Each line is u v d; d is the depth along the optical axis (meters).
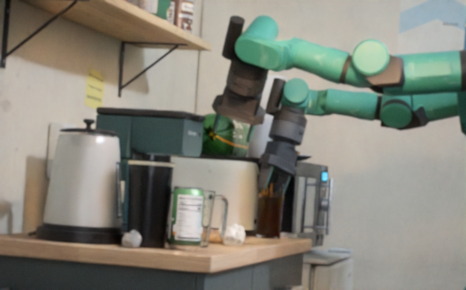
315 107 3.077
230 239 2.531
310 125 3.780
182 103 3.736
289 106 3.013
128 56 3.219
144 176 2.263
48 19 2.682
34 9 2.605
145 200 2.261
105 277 2.229
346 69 2.522
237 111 2.673
